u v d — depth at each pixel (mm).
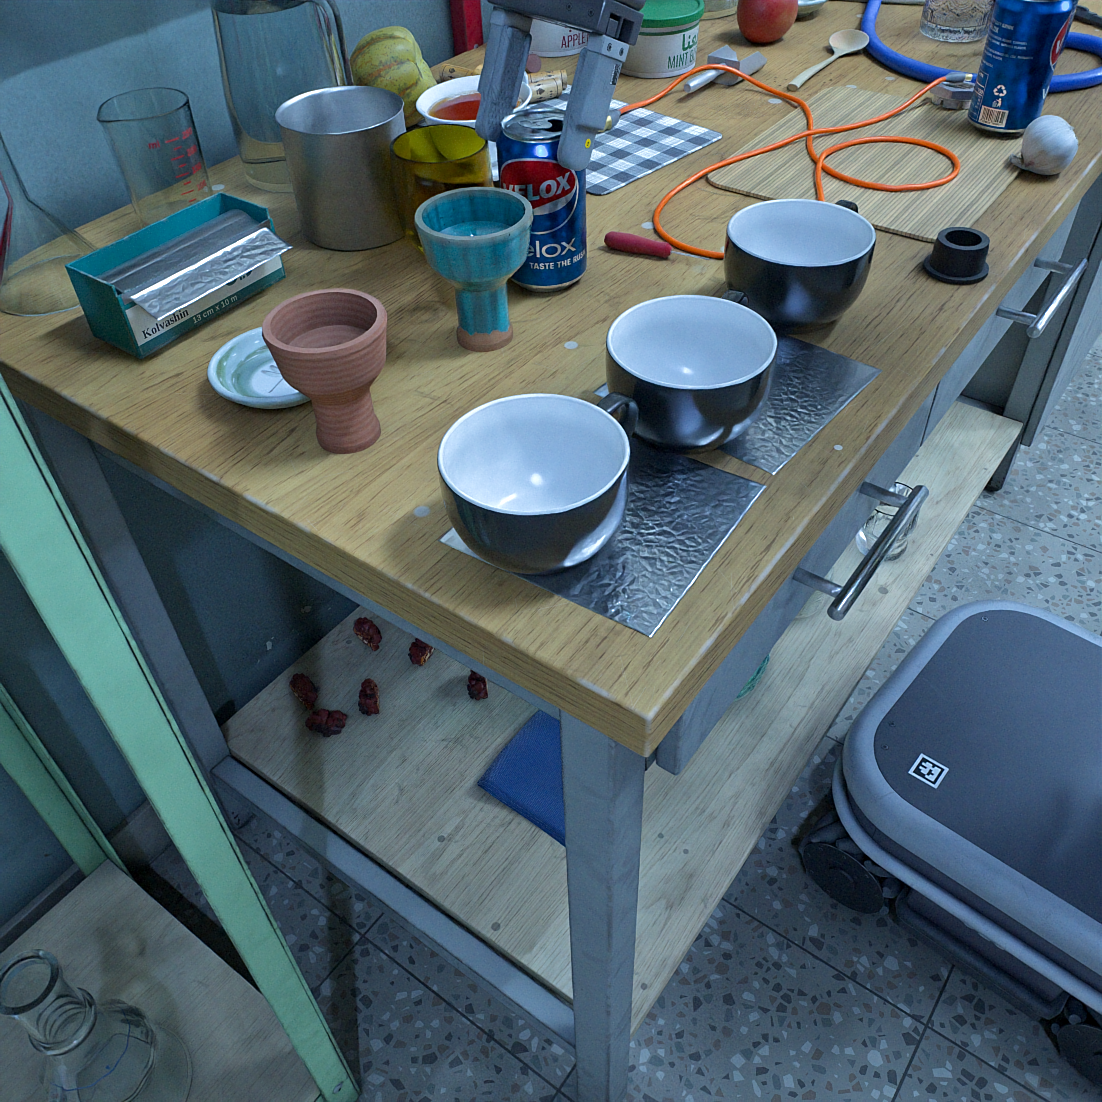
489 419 552
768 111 1006
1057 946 966
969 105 978
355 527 575
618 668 492
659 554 549
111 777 1205
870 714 1137
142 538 1098
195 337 733
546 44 1138
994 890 990
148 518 1094
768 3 1109
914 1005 1139
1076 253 1449
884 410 637
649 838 1128
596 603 524
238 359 684
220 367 669
